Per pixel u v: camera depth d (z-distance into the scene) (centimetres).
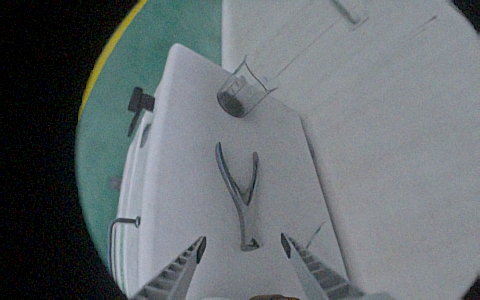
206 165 34.7
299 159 60.8
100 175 63.2
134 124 35.6
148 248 22.1
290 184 51.0
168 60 40.6
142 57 101.2
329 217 58.0
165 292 8.1
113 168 68.3
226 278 27.5
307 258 13.2
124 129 78.2
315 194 58.0
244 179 39.9
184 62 42.3
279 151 54.5
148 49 107.0
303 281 11.7
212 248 28.3
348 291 9.9
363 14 71.5
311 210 52.5
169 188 27.7
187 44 137.7
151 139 30.1
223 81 50.3
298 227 45.3
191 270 11.7
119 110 79.5
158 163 28.2
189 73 42.0
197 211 29.4
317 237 48.8
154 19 121.2
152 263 21.5
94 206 57.0
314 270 12.3
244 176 40.3
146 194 25.4
